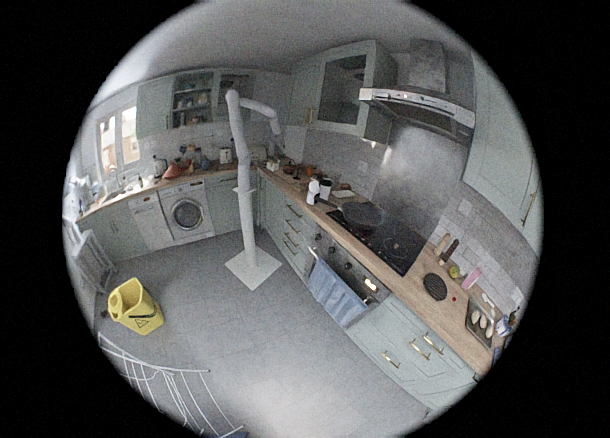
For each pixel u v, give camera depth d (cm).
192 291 114.0
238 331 95.7
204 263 146.9
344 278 80.6
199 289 118.7
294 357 84.7
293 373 72.1
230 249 173.3
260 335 97.3
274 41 65.5
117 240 83.9
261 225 211.0
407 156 85.1
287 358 83.3
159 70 47.1
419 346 41.7
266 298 129.5
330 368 77.1
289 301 130.6
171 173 114.3
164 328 69.1
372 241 76.1
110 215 68.6
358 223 80.8
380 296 60.2
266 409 39.5
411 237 83.5
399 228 90.8
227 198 168.5
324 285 86.4
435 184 72.6
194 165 139.5
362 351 89.1
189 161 143.1
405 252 70.6
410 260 65.5
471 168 33.4
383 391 49.7
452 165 58.2
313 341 98.6
